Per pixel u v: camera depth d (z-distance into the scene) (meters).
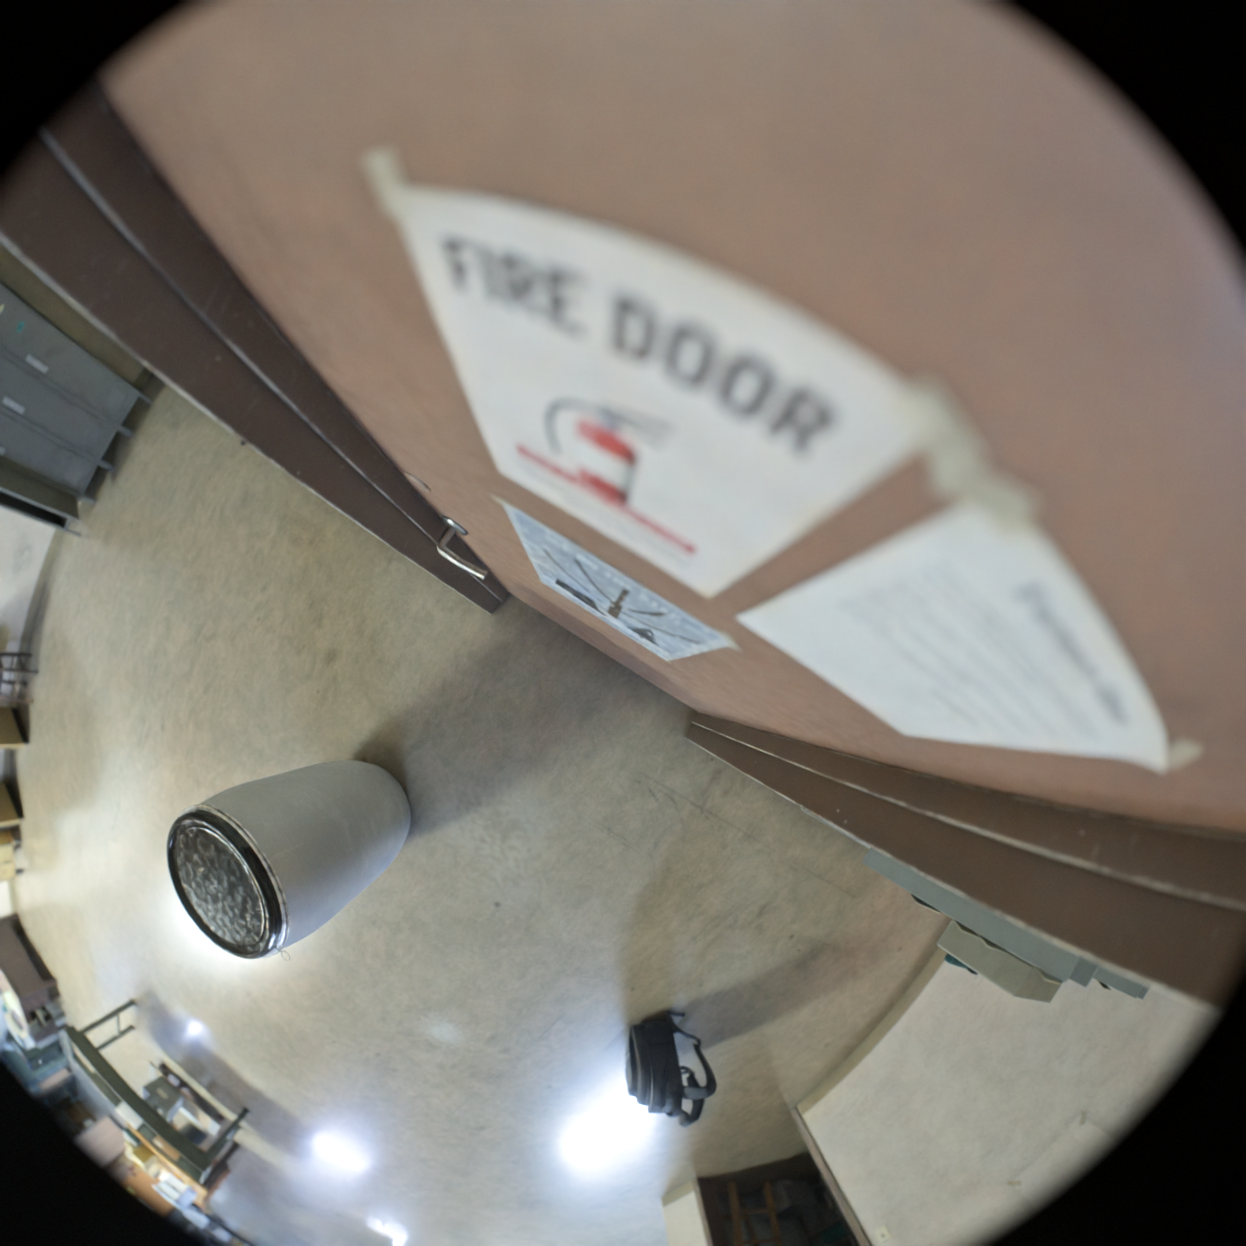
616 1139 1.346
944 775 0.397
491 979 1.542
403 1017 1.481
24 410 0.919
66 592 1.748
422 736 1.704
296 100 0.060
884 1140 0.762
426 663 1.747
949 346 0.074
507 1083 1.425
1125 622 0.083
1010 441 0.081
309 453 0.493
